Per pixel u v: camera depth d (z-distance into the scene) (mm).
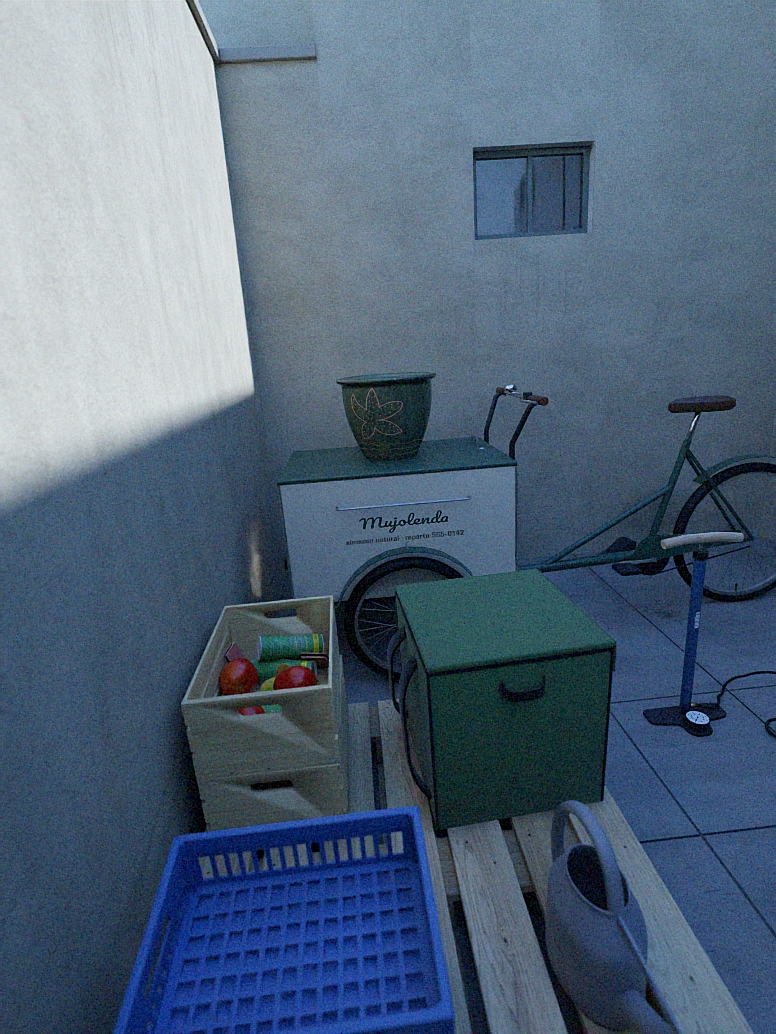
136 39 1422
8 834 680
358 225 2688
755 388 3069
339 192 2641
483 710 1215
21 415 783
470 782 1269
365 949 824
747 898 1238
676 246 2823
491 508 2036
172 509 1378
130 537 1114
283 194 2632
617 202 2743
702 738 1730
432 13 2464
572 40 2532
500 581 1558
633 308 2896
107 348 1085
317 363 2866
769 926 1177
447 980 674
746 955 1126
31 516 786
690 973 973
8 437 749
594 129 2643
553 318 2881
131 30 1390
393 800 1394
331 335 2831
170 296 1515
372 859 938
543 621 1320
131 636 1078
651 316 2915
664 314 2917
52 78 960
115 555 1040
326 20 2443
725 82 2626
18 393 781
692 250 2834
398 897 894
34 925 713
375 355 2870
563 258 2800
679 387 3036
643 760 1659
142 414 1236
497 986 975
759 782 1548
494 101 2579
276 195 2631
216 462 1854
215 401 1915
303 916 865
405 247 2732
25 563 762
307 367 2868
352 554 2048
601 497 3189
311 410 2932
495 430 3030
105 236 1123
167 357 1444
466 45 2508
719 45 2580
